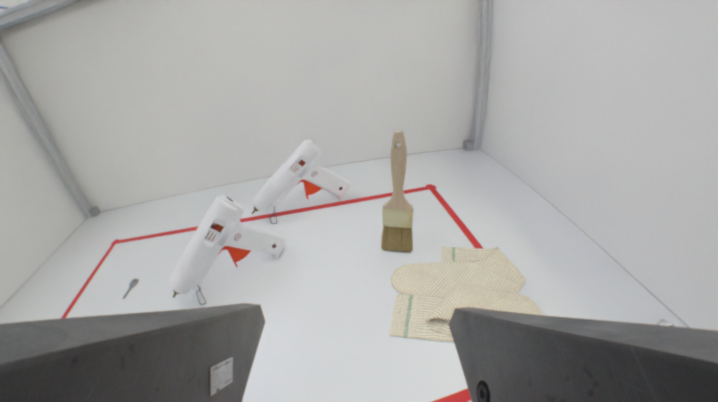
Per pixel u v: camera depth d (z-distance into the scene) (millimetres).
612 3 279
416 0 569
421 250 474
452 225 525
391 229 448
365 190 659
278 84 626
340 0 540
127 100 526
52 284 387
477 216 543
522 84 569
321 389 273
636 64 277
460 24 622
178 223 585
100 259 466
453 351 304
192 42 507
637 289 314
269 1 505
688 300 239
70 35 391
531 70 523
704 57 186
